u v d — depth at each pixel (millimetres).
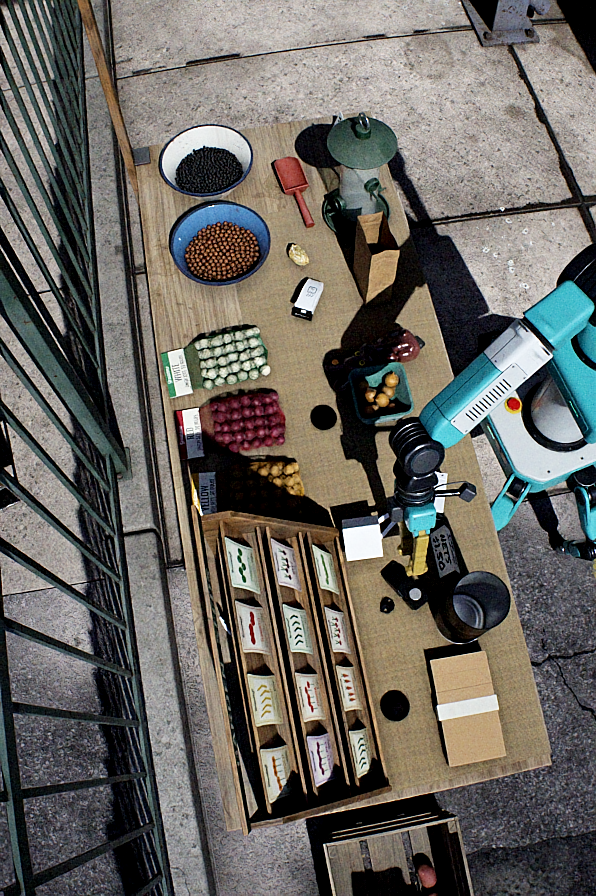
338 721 1411
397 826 1816
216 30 3131
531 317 1147
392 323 1725
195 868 1890
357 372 1618
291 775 1215
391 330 1659
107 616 1784
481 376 1178
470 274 2653
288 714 1257
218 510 1582
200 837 1933
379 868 1987
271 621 1314
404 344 1637
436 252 2688
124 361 2419
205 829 2042
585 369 1588
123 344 2441
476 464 1603
